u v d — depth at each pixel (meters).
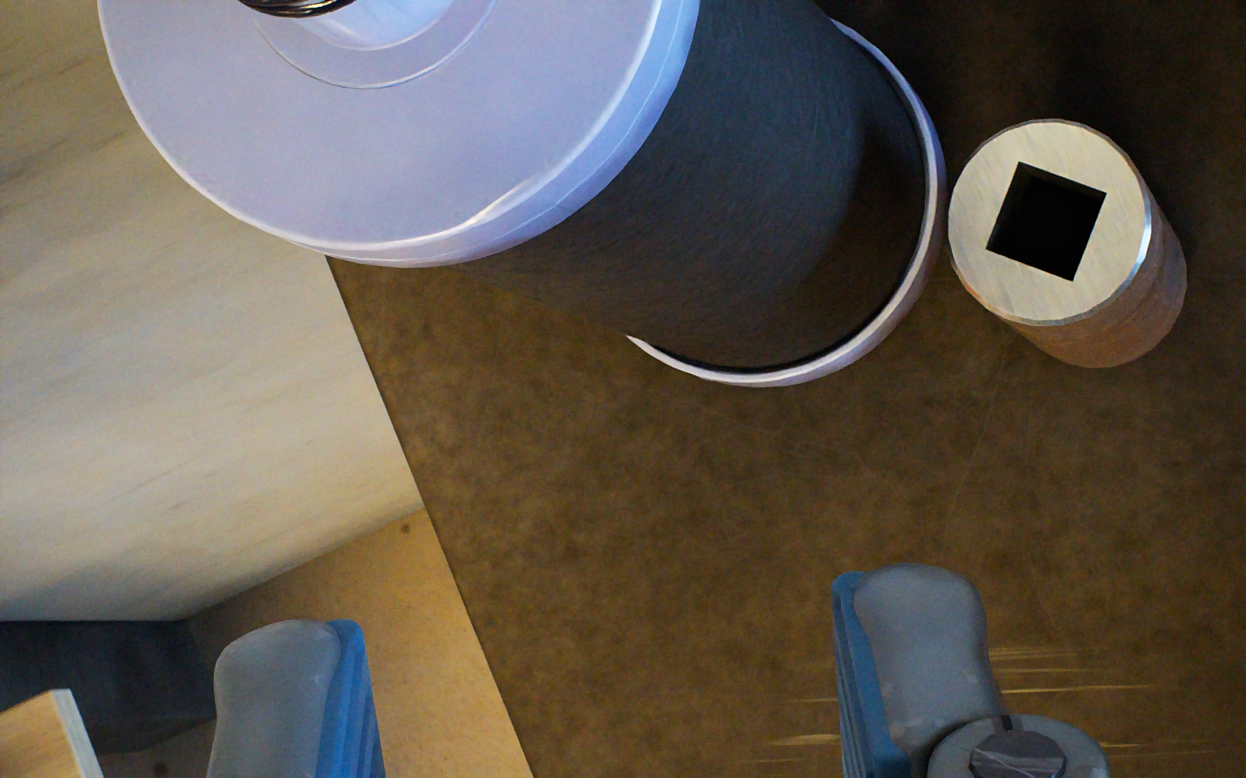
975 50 0.499
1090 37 0.494
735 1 0.351
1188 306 0.487
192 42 0.317
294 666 0.265
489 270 0.355
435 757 1.451
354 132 0.312
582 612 0.508
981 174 0.422
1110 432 0.489
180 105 0.317
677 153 0.344
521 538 0.512
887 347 0.499
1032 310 0.419
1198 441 0.485
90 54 0.684
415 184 0.310
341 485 1.312
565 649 0.508
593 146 0.308
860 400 0.499
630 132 0.314
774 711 0.499
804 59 0.391
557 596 0.510
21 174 0.744
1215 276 0.486
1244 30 0.488
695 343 0.449
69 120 0.721
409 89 0.311
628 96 0.307
